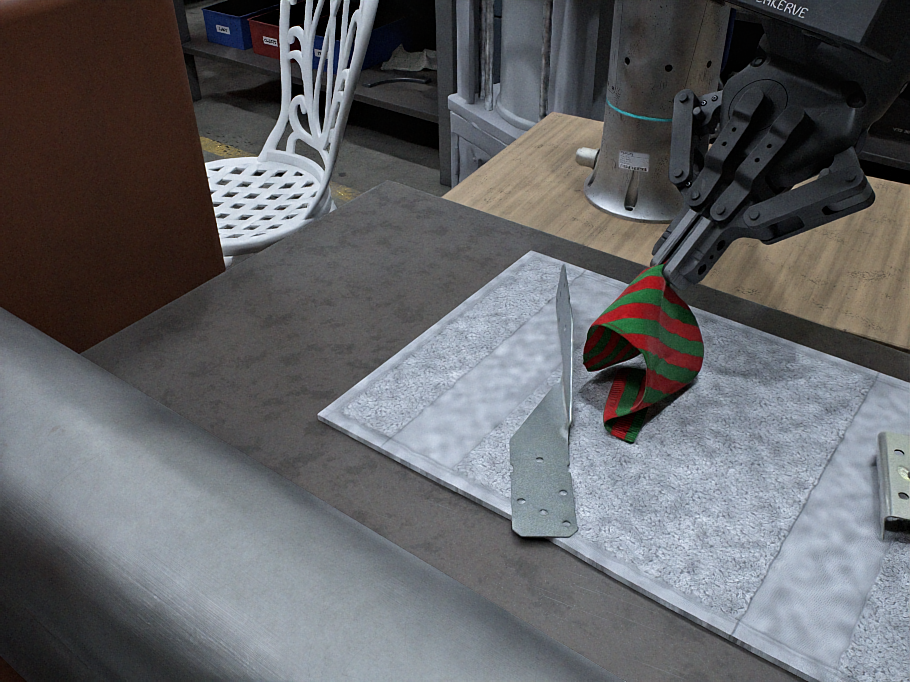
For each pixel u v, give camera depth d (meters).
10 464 0.338
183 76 0.609
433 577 0.295
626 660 0.373
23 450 0.339
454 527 0.435
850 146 0.429
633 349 0.506
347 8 1.567
